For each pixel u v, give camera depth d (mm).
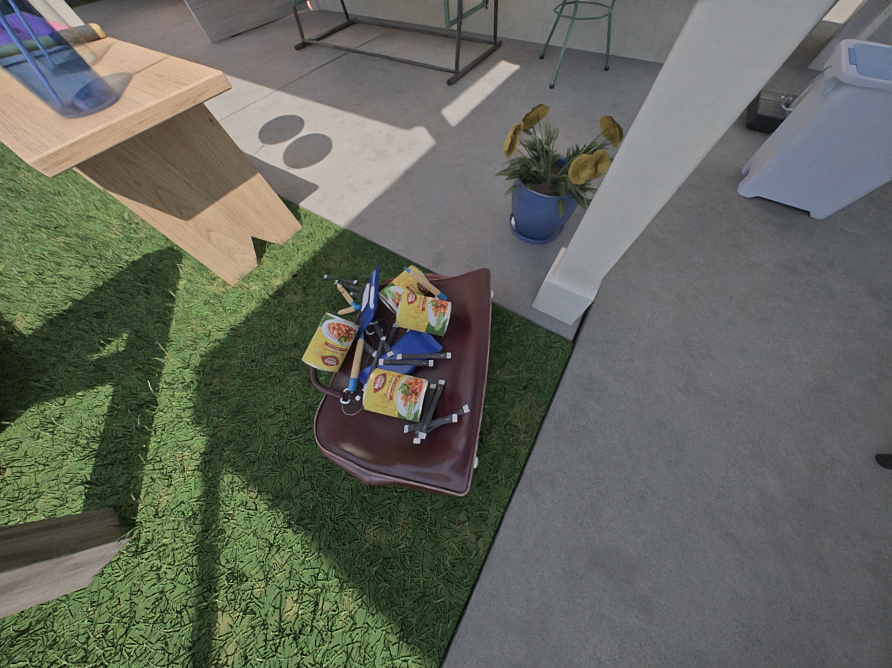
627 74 1377
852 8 1741
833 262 745
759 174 830
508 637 418
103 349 694
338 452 444
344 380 528
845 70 618
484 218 890
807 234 799
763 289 711
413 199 954
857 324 651
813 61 1312
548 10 1507
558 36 1571
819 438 534
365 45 1749
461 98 1320
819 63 1304
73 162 395
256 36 1949
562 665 401
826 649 396
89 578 461
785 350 627
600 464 529
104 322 745
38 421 604
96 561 459
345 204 956
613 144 647
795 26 206
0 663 404
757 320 668
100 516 493
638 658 401
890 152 654
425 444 446
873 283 706
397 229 882
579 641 412
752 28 217
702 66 247
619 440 549
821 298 690
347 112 1299
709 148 289
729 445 536
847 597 422
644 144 317
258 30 2019
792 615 415
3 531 388
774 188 830
